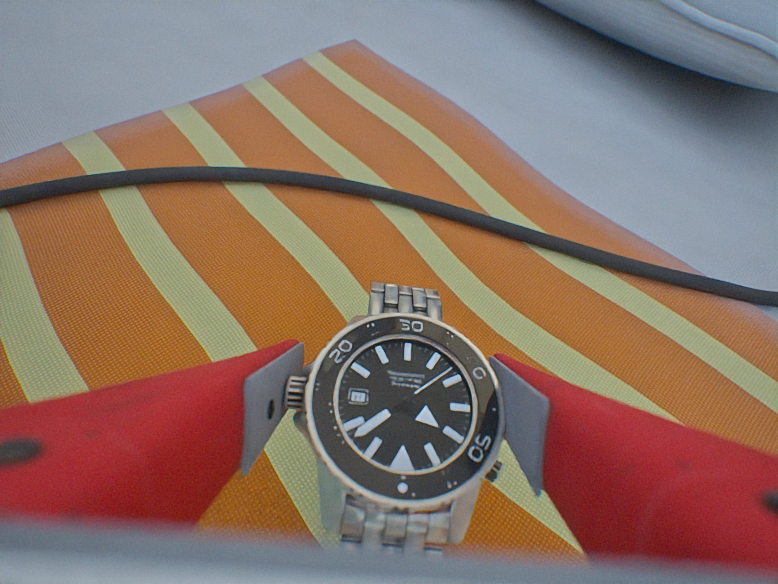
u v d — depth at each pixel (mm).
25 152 206
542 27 354
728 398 170
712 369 177
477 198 221
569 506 58
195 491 52
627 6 281
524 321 180
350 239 195
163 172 195
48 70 244
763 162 277
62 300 161
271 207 201
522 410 77
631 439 50
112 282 168
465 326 175
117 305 162
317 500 132
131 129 220
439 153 239
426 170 230
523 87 295
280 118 240
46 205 185
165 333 158
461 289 186
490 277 192
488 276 192
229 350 157
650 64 339
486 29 340
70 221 182
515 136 261
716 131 292
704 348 183
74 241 177
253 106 243
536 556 130
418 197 205
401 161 232
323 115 247
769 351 186
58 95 232
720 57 255
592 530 51
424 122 254
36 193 181
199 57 270
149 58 262
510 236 203
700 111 305
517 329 178
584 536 53
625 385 168
